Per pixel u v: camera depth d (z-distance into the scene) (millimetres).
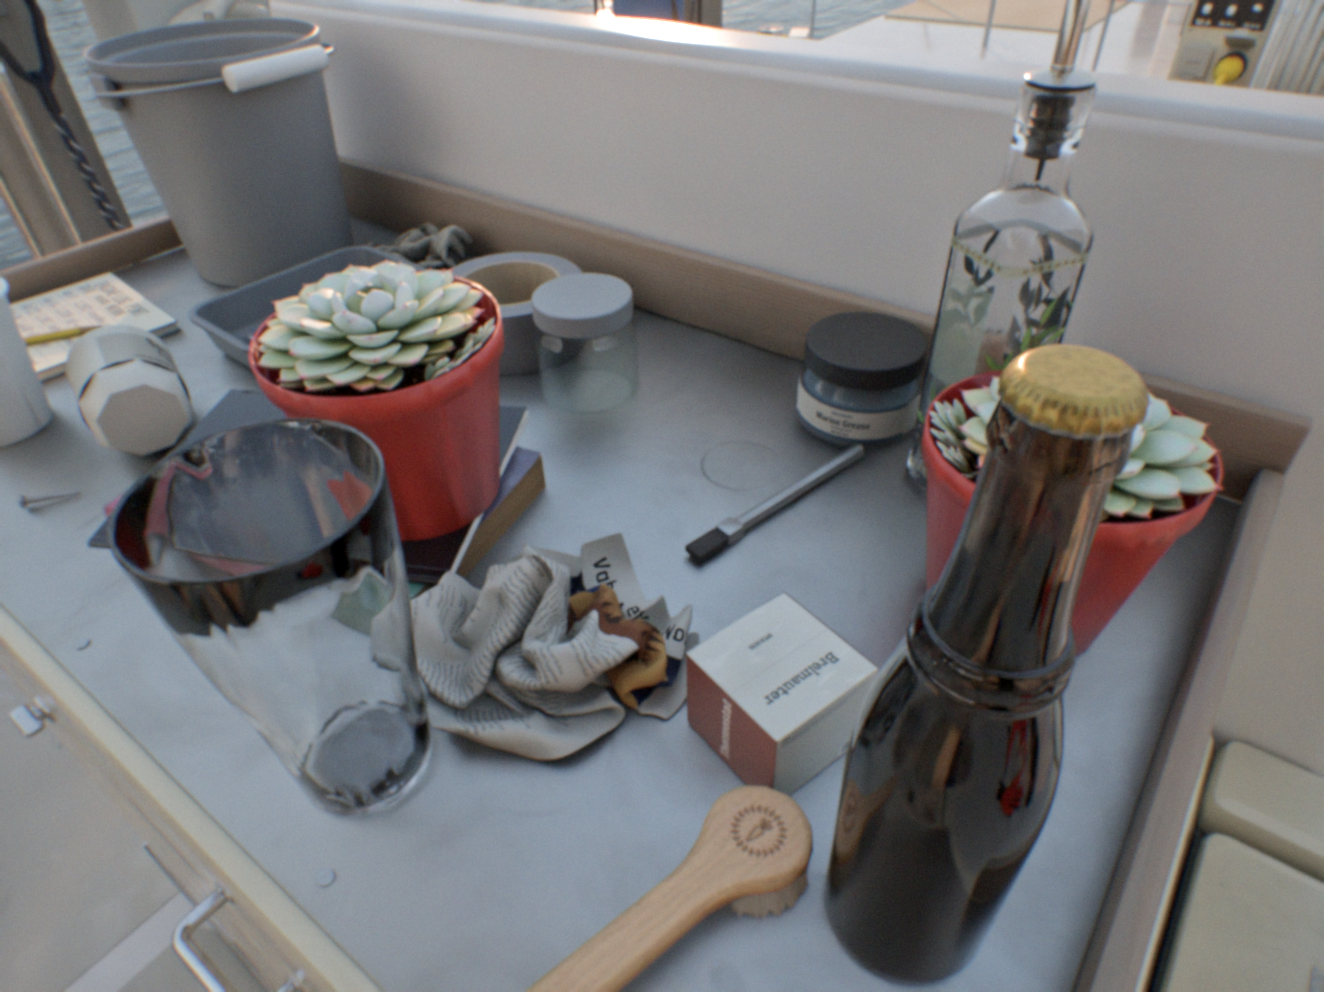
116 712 403
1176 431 355
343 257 743
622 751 377
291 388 390
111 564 485
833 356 521
